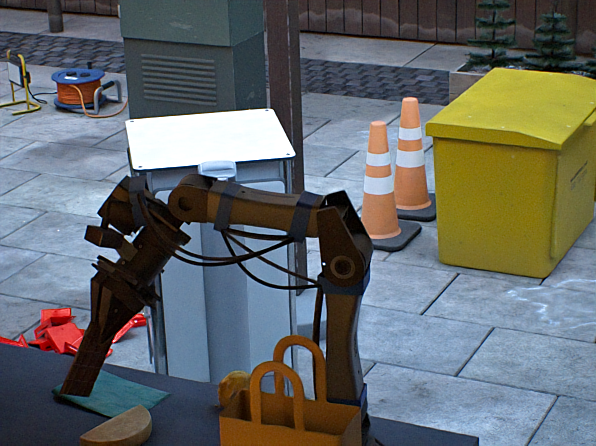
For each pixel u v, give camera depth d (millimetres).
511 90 5491
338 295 2175
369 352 4751
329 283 2167
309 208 2133
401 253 5511
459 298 5117
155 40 6988
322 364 2092
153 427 2511
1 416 2567
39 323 5053
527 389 4484
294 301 4069
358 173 6365
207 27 6814
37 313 5130
